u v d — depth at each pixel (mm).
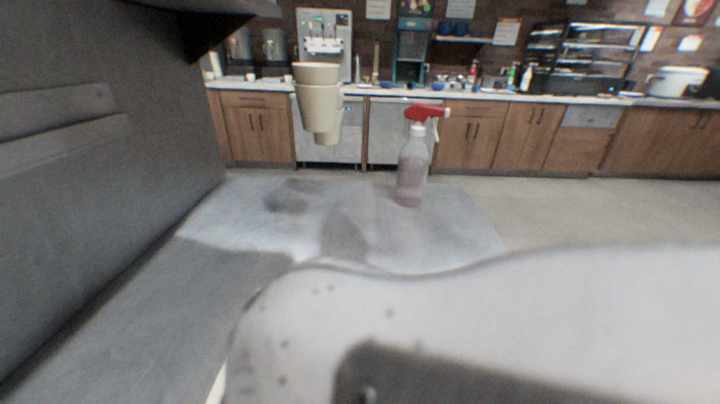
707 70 2729
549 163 2849
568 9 2809
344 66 2599
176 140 515
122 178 400
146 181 446
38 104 290
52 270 312
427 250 480
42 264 302
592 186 2823
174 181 513
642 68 3098
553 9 2808
